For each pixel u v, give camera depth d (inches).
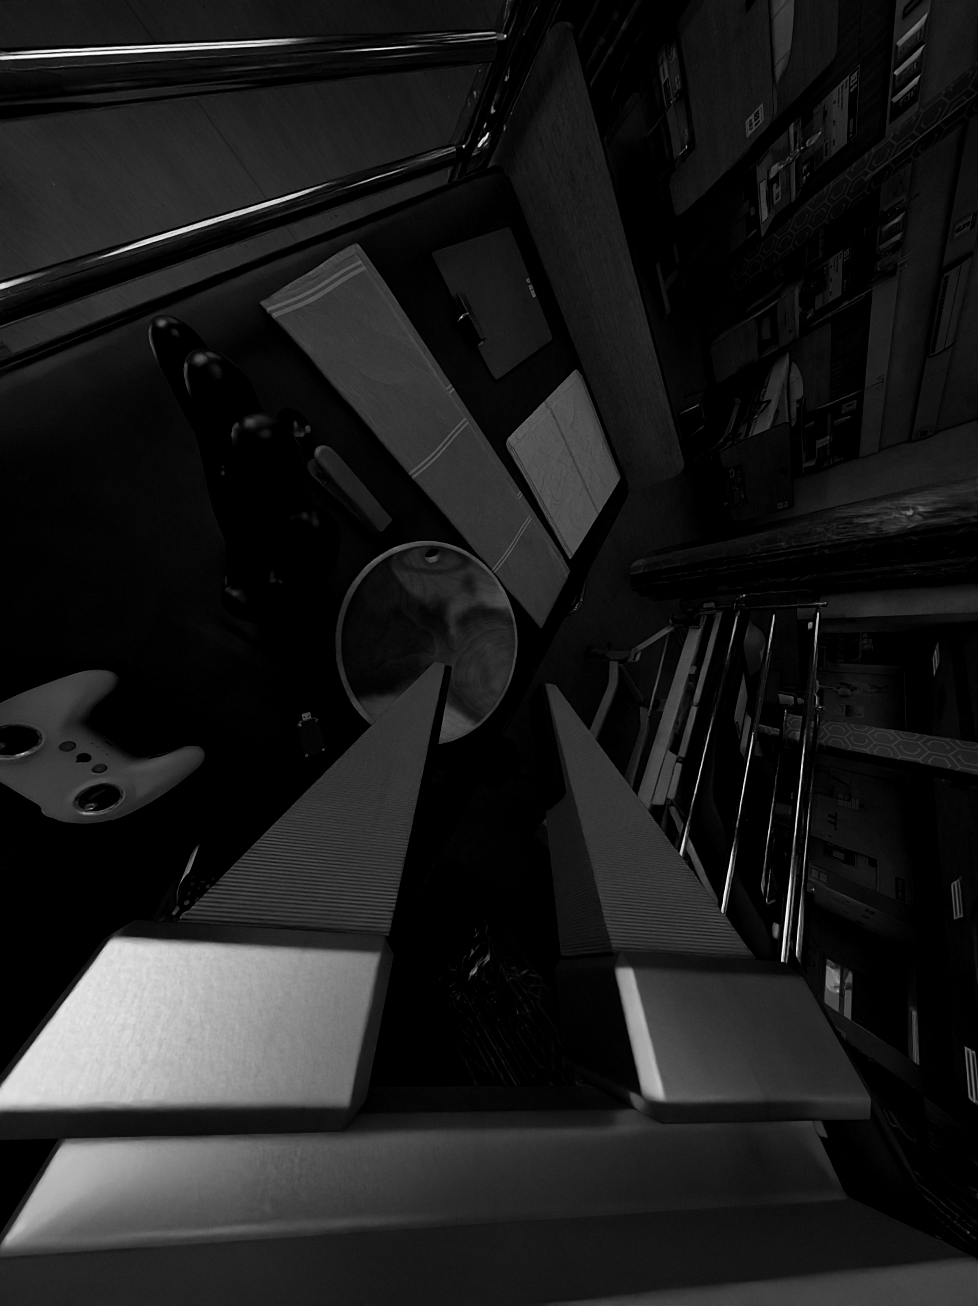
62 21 27.29
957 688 192.56
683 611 74.65
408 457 20.69
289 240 38.74
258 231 16.53
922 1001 176.80
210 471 6.64
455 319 23.29
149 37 30.59
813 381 142.86
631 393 36.27
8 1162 11.80
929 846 206.38
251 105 35.82
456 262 22.92
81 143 28.23
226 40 11.32
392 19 45.78
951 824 184.66
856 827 278.49
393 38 15.16
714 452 133.06
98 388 12.50
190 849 14.78
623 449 41.73
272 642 16.59
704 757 47.98
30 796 10.80
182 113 32.27
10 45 25.71
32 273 11.91
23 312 11.98
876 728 87.44
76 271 12.55
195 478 14.44
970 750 74.77
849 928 324.00
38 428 11.62
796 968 32.80
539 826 63.67
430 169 22.76
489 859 66.63
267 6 36.38
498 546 26.45
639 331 31.72
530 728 73.76
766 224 89.62
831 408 149.08
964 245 103.82
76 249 28.30
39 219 26.97
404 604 20.51
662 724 58.03
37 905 12.02
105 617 12.78
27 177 26.49
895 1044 273.36
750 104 67.36
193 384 3.78
